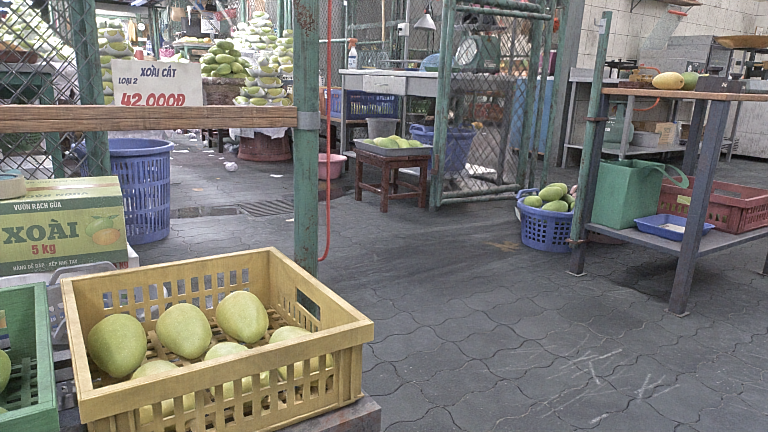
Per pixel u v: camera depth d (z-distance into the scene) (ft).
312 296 2.947
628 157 17.456
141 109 2.983
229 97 15.193
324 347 2.368
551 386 4.340
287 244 7.616
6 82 5.920
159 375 1.997
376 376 4.379
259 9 22.827
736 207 6.352
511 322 5.457
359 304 5.733
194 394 2.117
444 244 7.915
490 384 4.332
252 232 8.108
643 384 4.425
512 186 10.874
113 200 4.712
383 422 3.803
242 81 15.115
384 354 4.729
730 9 18.750
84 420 1.854
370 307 5.670
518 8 9.758
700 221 5.502
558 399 4.166
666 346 5.089
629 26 15.758
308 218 3.726
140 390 1.940
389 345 4.890
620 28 15.543
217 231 8.085
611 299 6.147
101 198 4.661
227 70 14.892
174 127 3.105
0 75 6.083
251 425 2.299
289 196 10.535
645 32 16.276
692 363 4.795
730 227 6.451
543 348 4.953
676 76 5.758
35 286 2.738
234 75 15.035
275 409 2.350
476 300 5.963
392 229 8.573
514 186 10.902
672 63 15.063
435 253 7.494
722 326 5.568
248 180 11.889
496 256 7.475
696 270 7.243
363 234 8.241
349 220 8.994
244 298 3.097
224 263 3.301
